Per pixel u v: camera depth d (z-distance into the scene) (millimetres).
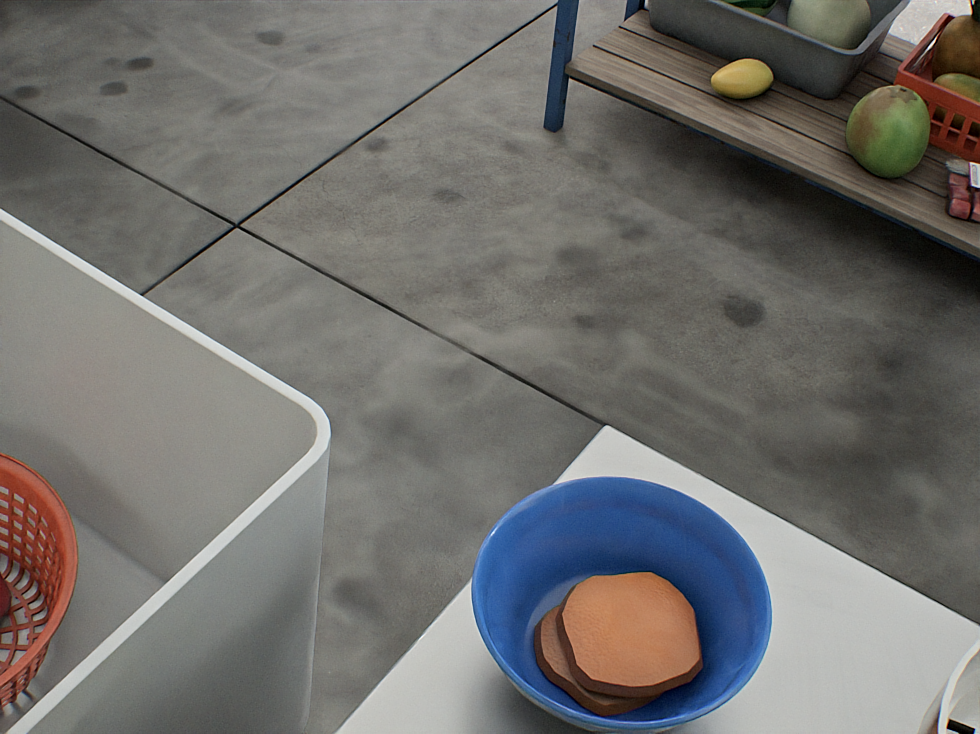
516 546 641
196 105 2418
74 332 857
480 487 1778
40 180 2214
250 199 2213
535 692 556
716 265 2177
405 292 2064
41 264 835
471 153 2362
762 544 710
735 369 1992
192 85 2469
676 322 2062
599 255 2171
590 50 2367
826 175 2130
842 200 2352
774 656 655
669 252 2193
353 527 1709
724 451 1862
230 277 2059
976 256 2031
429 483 1776
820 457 1867
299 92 2474
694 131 2269
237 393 770
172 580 637
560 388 1932
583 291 2099
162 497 910
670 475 743
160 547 960
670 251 2195
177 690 696
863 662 655
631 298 2096
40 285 852
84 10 2669
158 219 2155
